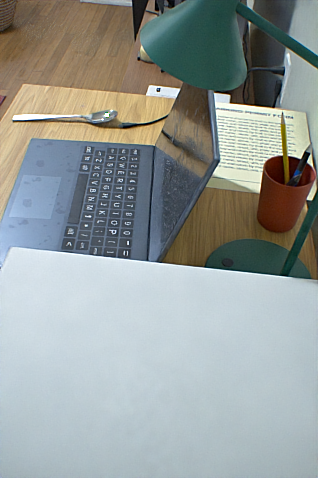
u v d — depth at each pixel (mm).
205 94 654
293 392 406
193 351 429
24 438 368
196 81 492
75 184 813
